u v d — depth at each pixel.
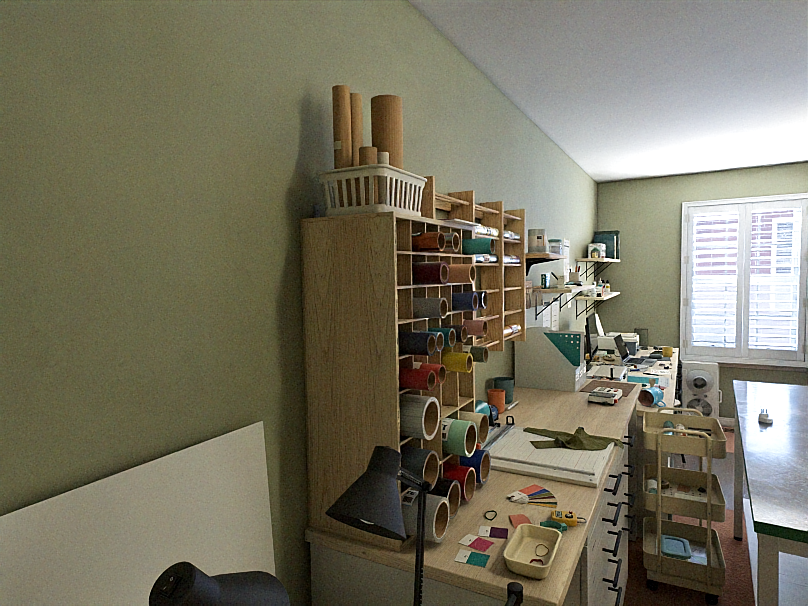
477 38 2.019
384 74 1.606
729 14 1.891
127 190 0.875
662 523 2.806
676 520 3.176
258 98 1.137
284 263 1.216
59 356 0.785
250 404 1.128
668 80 2.524
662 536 2.626
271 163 1.174
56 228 0.779
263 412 1.163
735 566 2.693
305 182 1.280
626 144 3.786
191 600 0.536
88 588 0.794
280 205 1.202
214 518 1.000
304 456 1.292
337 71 1.391
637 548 2.865
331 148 1.371
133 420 0.891
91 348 0.827
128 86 0.876
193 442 0.999
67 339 0.795
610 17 1.882
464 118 2.186
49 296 0.772
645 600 2.423
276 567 1.210
